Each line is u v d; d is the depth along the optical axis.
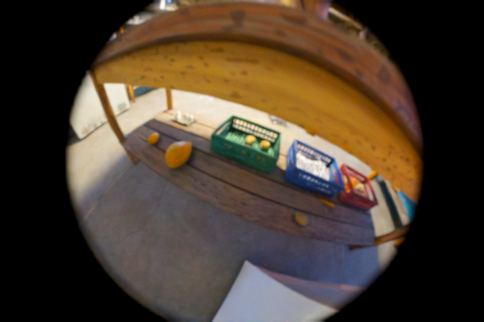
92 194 0.437
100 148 0.719
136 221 0.496
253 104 0.174
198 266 0.449
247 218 0.481
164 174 0.527
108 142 0.806
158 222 0.551
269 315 0.112
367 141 0.132
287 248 0.609
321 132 0.162
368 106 0.102
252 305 0.178
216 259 0.503
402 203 0.816
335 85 0.109
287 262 0.540
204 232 0.601
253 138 0.799
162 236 0.503
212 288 0.376
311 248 0.614
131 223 0.473
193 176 0.567
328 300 0.120
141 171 0.744
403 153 0.101
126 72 0.184
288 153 0.810
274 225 0.476
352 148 0.153
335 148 1.767
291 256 0.570
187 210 0.667
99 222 0.359
